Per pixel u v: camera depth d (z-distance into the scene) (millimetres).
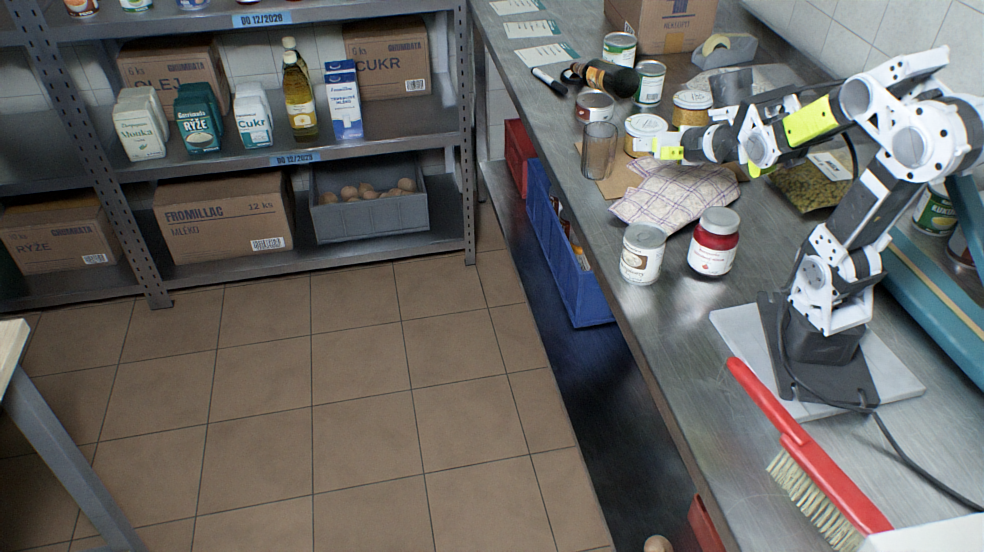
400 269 2558
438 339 2293
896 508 851
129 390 2152
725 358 1032
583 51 1831
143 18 1813
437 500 1857
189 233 2331
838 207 860
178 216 2281
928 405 965
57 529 1815
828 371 978
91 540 1790
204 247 2377
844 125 862
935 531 692
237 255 2426
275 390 2143
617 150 1458
